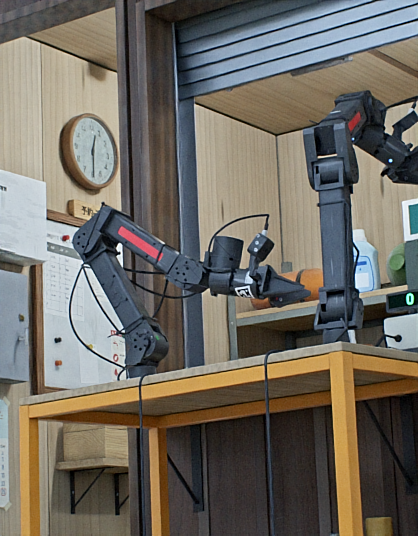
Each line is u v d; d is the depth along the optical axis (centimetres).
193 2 394.2
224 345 608.0
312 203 648.8
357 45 379.4
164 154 395.9
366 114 301.9
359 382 290.7
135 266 389.2
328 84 602.3
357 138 307.2
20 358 497.3
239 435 362.6
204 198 612.7
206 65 406.3
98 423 317.8
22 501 301.4
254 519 356.6
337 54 382.6
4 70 525.4
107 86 571.8
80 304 536.2
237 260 305.1
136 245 314.3
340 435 249.0
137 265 388.6
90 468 513.7
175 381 276.8
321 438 348.2
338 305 277.2
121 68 400.5
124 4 403.8
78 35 539.3
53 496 511.7
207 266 304.8
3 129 520.2
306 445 351.0
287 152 660.6
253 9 396.2
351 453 248.2
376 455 339.6
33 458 302.7
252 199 641.8
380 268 624.0
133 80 398.7
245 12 397.6
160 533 325.5
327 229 281.5
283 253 655.4
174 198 396.5
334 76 593.2
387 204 626.5
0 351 490.1
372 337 621.4
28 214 507.5
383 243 624.9
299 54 389.6
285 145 661.7
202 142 617.8
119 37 402.6
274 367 260.9
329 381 287.7
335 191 282.3
